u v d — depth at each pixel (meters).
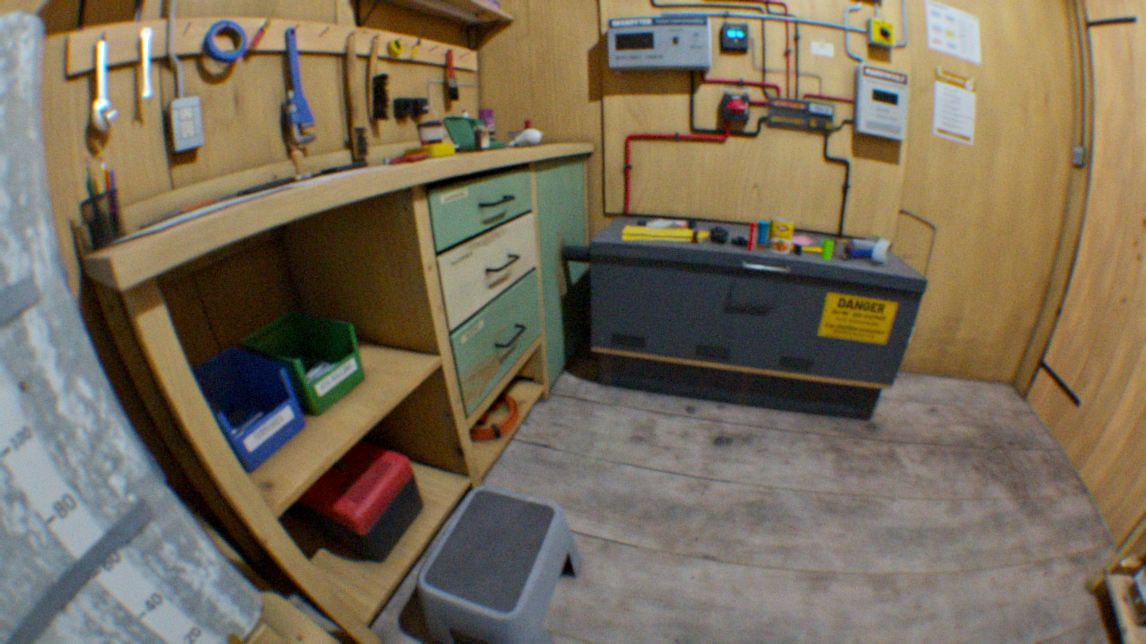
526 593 0.613
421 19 1.181
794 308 1.151
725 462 1.154
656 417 1.378
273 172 0.806
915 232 1.239
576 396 1.514
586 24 1.358
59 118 0.256
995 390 1.230
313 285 0.901
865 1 0.917
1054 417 0.863
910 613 0.574
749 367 1.292
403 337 0.852
